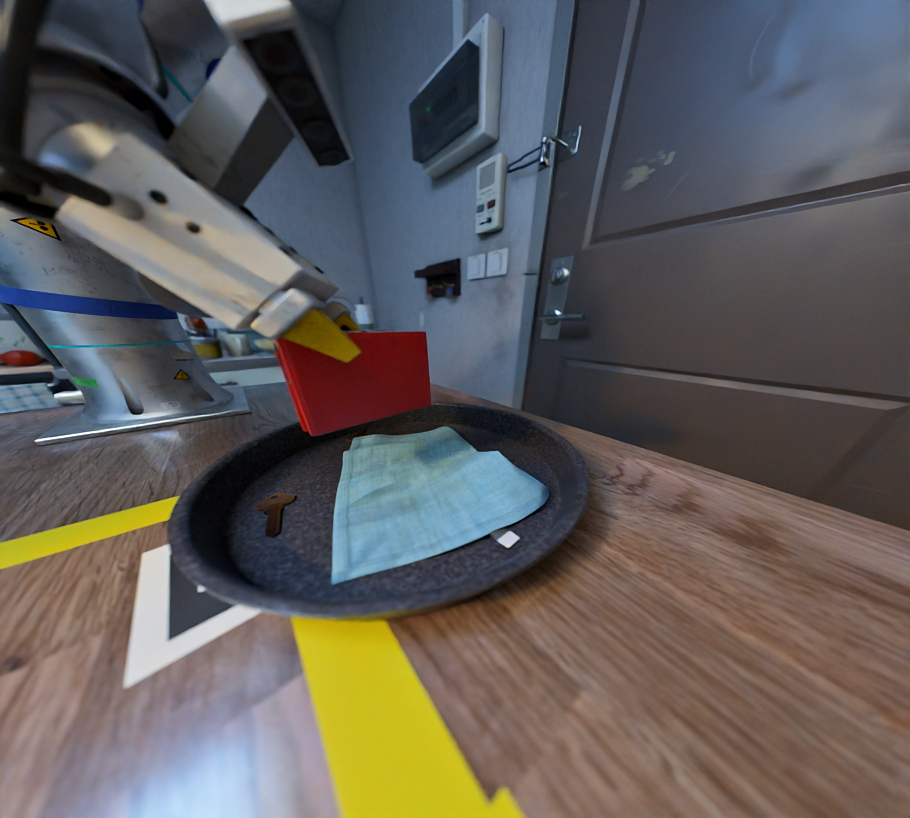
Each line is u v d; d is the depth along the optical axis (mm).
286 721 97
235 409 399
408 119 937
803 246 422
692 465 269
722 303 511
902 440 414
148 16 153
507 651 118
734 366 528
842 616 133
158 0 150
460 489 207
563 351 793
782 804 81
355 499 209
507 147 714
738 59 410
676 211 516
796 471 512
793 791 84
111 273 304
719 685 108
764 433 528
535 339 852
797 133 394
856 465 459
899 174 350
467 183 844
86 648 118
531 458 277
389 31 872
